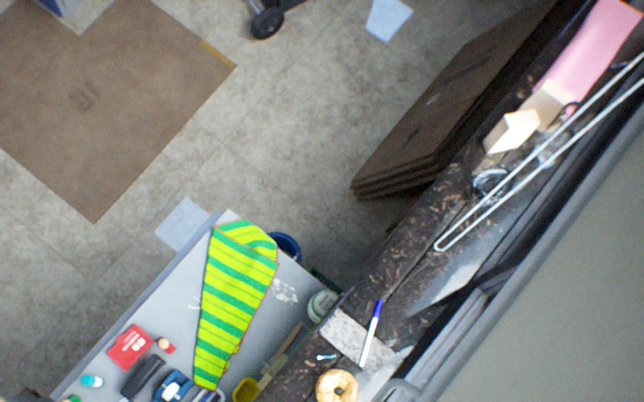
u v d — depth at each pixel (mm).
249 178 2327
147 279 2250
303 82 2405
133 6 2471
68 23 2463
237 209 2303
